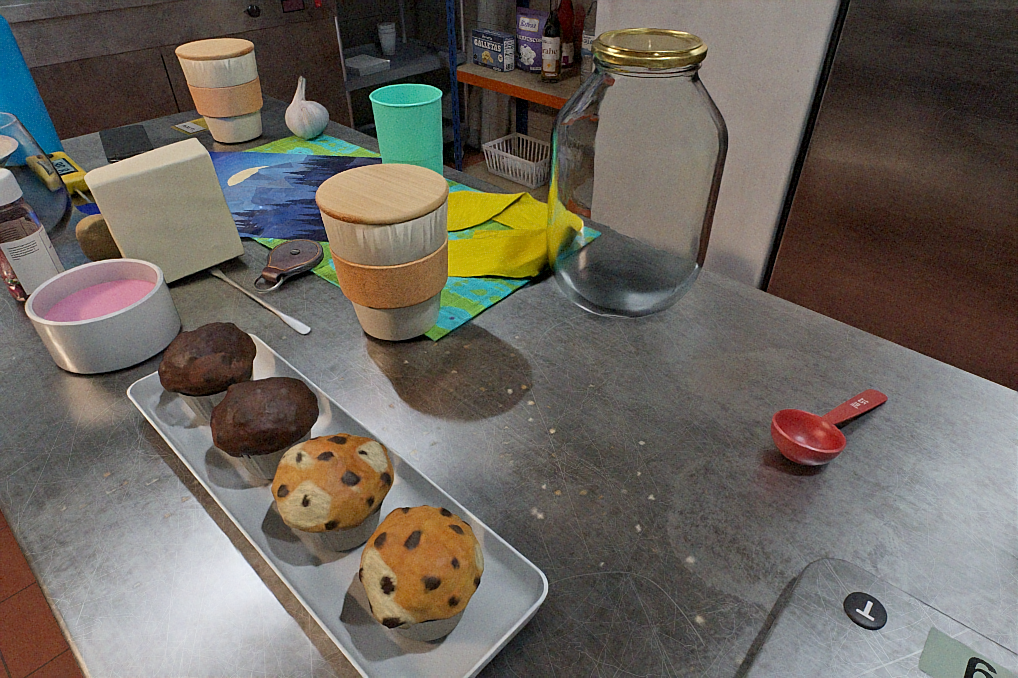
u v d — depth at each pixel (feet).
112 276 1.649
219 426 1.143
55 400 1.427
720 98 4.991
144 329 1.502
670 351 1.561
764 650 0.911
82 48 5.539
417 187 1.442
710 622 1.006
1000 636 0.987
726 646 0.976
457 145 8.750
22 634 3.964
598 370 1.504
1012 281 4.111
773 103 4.726
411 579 0.869
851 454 1.289
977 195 4.036
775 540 1.127
